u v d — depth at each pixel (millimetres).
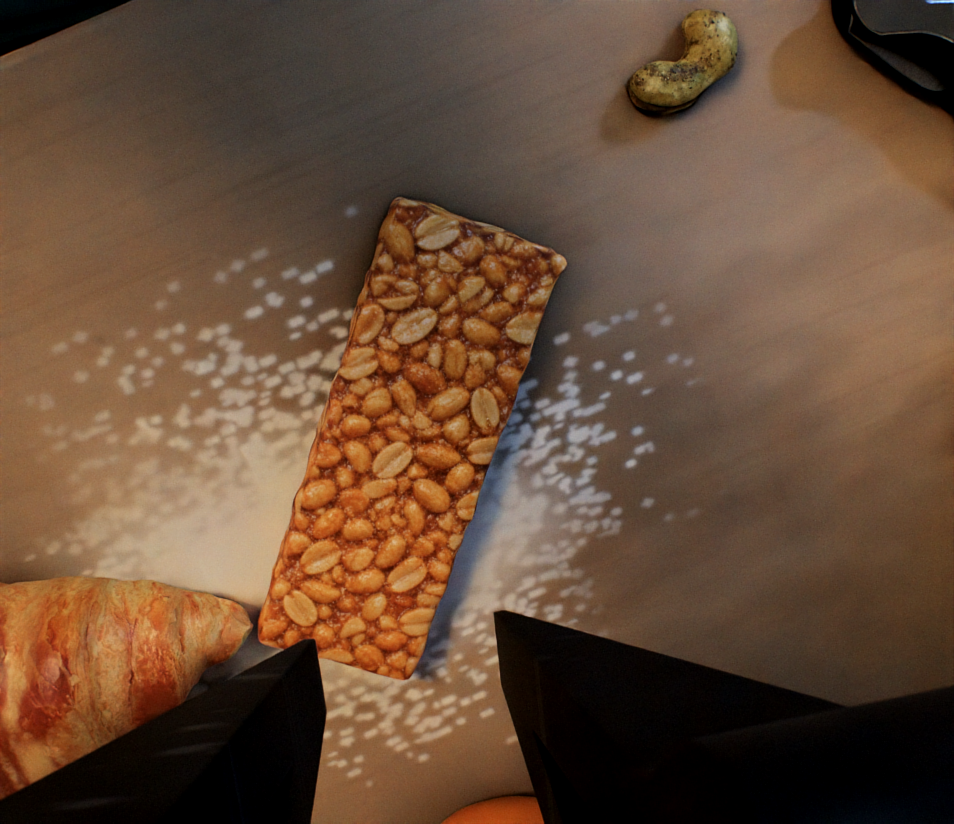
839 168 240
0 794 219
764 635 275
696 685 80
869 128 239
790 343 252
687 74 221
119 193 222
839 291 249
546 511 256
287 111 221
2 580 244
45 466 237
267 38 216
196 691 258
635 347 247
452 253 219
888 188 243
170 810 68
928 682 287
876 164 241
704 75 222
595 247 238
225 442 241
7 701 219
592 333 244
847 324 252
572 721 82
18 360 229
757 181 239
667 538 263
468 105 225
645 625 270
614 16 224
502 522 255
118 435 237
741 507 263
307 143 223
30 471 237
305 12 216
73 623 223
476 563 257
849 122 238
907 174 243
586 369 247
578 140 231
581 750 80
